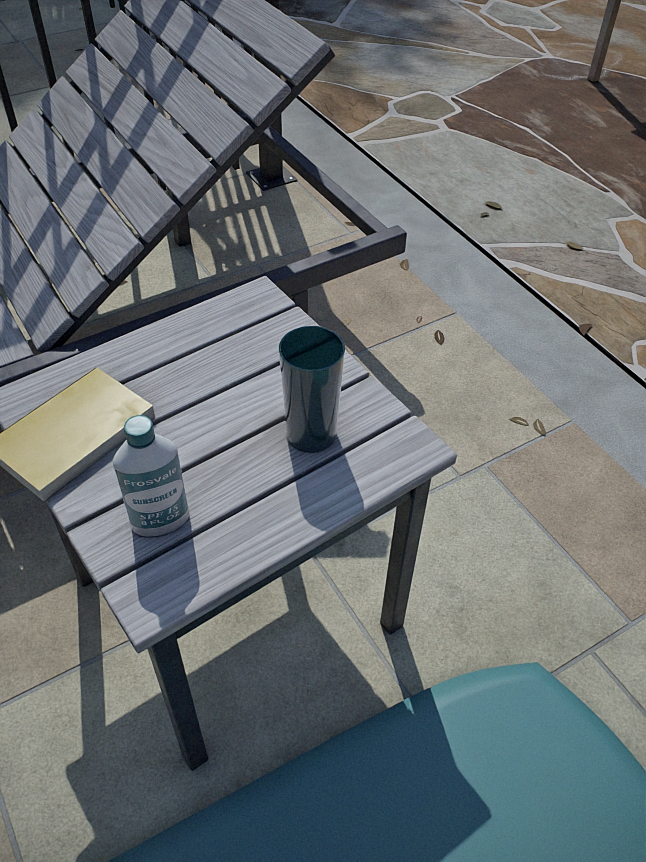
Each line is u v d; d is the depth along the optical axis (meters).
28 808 1.139
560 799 1.118
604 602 1.373
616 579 1.404
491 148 2.402
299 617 1.346
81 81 1.558
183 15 1.466
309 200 2.196
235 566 0.883
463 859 1.065
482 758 1.154
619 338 1.835
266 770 1.179
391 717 1.192
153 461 0.814
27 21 2.975
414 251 2.046
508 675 1.239
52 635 1.318
